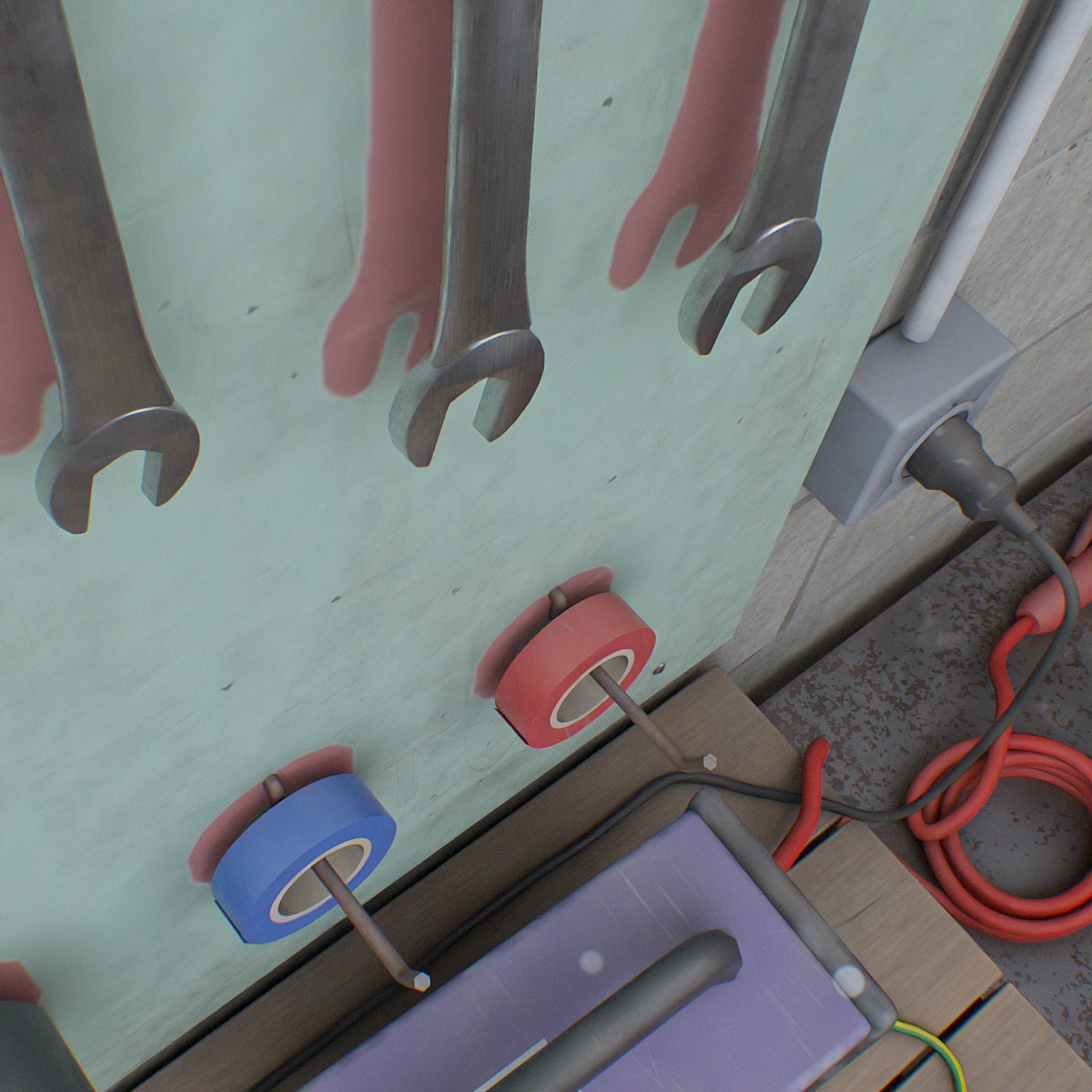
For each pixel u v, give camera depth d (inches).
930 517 41.33
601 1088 22.83
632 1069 23.03
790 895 24.66
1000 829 39.44
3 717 13.26
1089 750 41.01
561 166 12.72
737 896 24.72
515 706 20.50
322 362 12.46
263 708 16.87
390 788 22.05
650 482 19.86
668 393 18.01
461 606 18.61
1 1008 16.80
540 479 17.34
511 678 20.41
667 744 19.95
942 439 26.37
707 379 18.52
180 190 9.85
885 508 36.67
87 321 8.85
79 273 8.54
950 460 26.32
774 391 20.48
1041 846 39.30
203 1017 24.31
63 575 12.25
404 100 10.68
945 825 37.84
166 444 10.14
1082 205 29.01
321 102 10.14
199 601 14.08
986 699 41.54
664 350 16.99
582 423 16.96
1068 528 45.06
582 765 33.62
